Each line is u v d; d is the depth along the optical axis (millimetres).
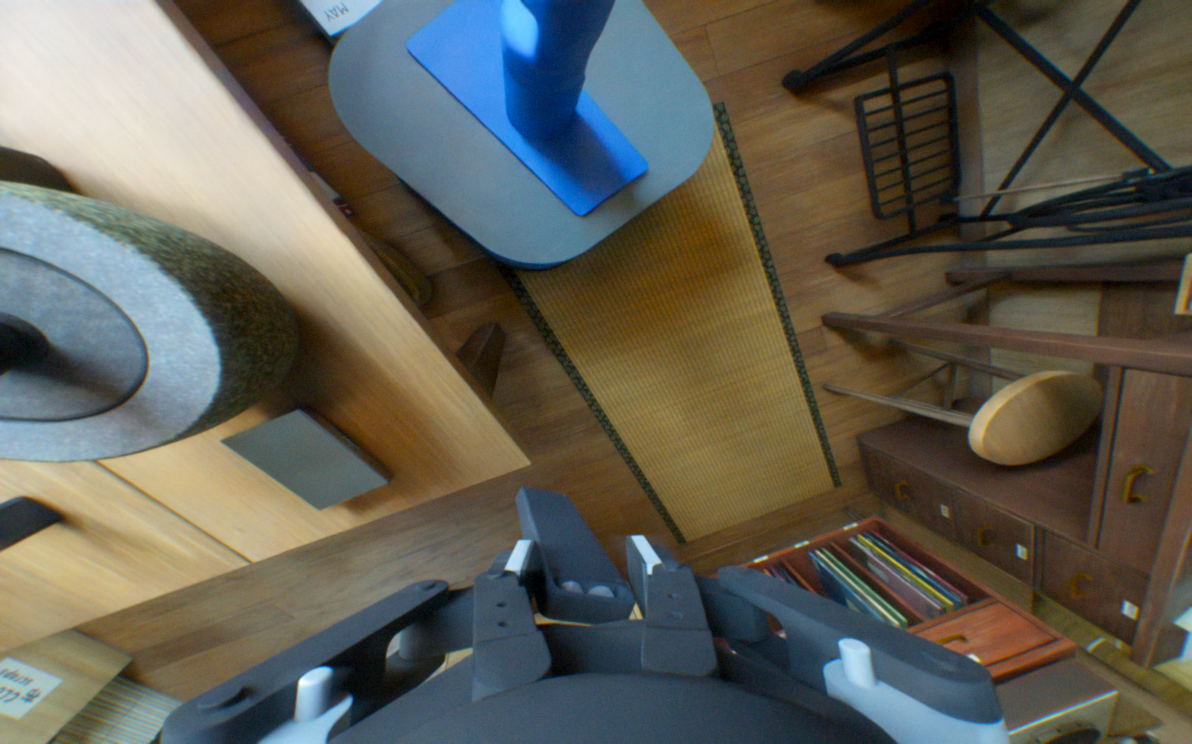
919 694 64
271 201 214
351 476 276
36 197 128
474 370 439
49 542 272
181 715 58
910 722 60
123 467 259
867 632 76
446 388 274
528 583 126
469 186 576
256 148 203
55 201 131
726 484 1305
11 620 292
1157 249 770
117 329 146
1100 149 761
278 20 680
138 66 184
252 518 291
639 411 1129
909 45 828
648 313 1011
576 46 343
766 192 939
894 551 1279
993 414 786
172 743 54
